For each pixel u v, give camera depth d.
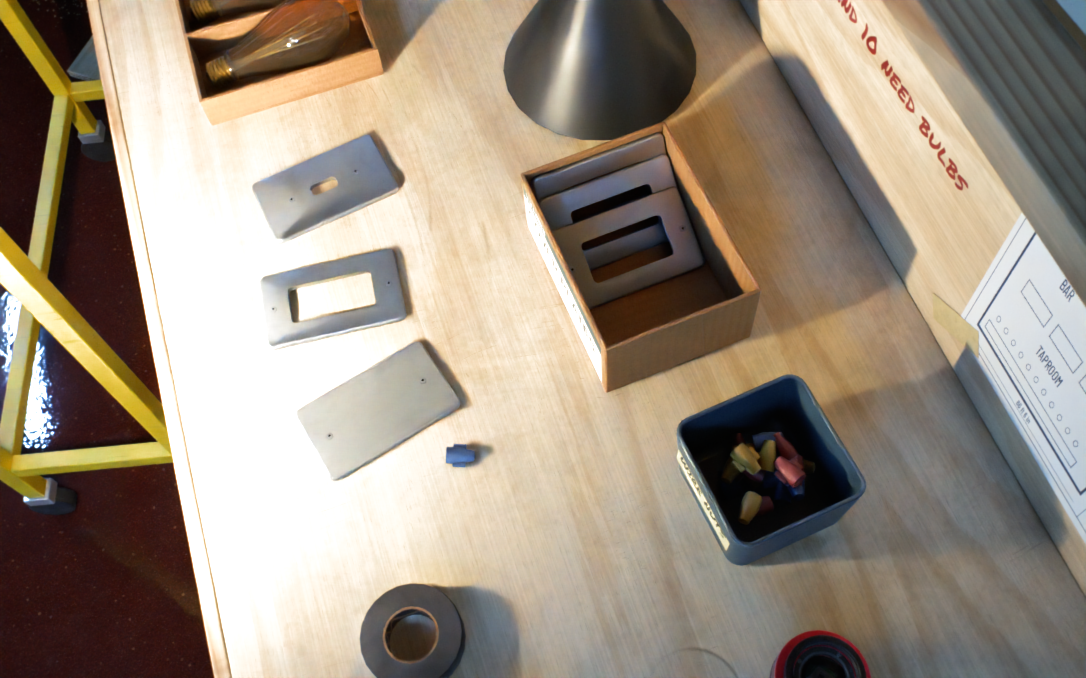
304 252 0.935
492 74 1.012
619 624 0.774
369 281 0.918
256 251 0.939
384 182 0.958
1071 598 0.763
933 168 0.779
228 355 0.894
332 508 0.828
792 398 0.799
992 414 0.811
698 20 1.026
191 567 1.745
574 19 0.910
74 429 1.871
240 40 1.038
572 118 0.956
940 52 0.393
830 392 0.845
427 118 0.993
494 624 0.780
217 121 1.002
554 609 0.782
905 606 0.767
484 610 0.785
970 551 0.782
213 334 0.904
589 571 0.793
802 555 0.789
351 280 0.920
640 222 0.924
